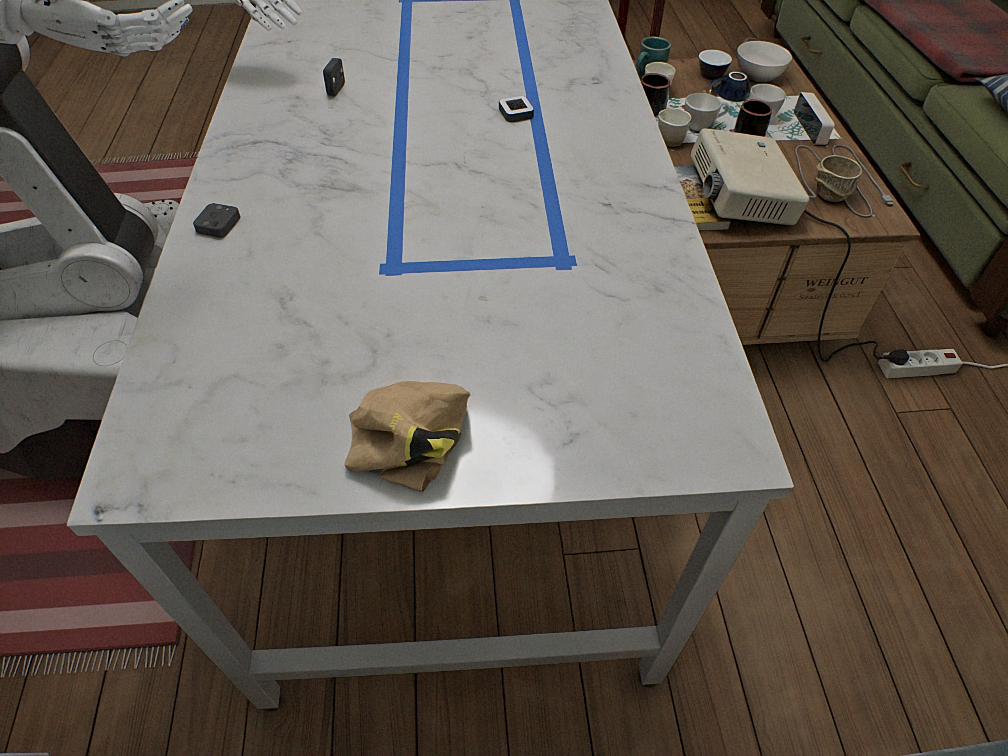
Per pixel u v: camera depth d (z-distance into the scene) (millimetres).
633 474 778
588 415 828
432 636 1403
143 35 789
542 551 1522
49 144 1228
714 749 1273
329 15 1496
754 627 1418
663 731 1293
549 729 1294
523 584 1474
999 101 1838
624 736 1287
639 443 804
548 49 1401
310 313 928
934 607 1443
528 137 1197
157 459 783
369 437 775
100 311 1536
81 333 1387
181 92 2731
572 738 1285
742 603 1450
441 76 1327
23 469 1530
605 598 1456
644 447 800
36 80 2806
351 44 1410
